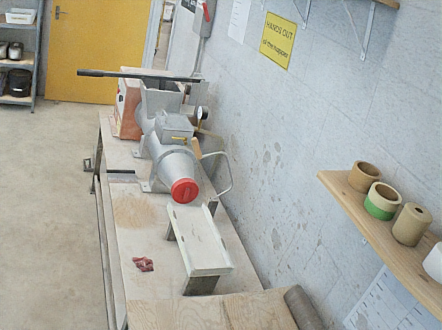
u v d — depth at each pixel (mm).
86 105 4448
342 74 1080
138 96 2264
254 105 1710
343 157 1042
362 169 846
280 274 1287
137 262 1418
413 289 494
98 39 4214
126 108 2289
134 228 1630
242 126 1817
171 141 1788
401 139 779
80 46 4232
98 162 2837
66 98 4462
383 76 871
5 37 4261
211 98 2251
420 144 706
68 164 3259
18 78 3996
